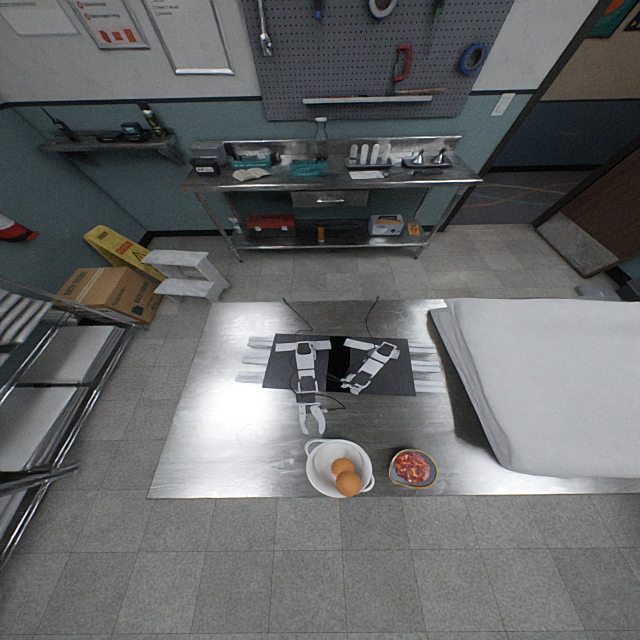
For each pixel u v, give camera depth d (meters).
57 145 1.370
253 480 0.496
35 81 1.218
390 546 0.996
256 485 0.490
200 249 2.281
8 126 1.306
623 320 0.610
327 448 0.522
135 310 1.598
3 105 1.288
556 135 2.771
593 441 0.453
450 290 1.894
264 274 2.047
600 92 2.375
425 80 1.223
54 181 1.525
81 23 1.031
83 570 0.968
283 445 0.535
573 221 2.007
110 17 1.013
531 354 0.603
